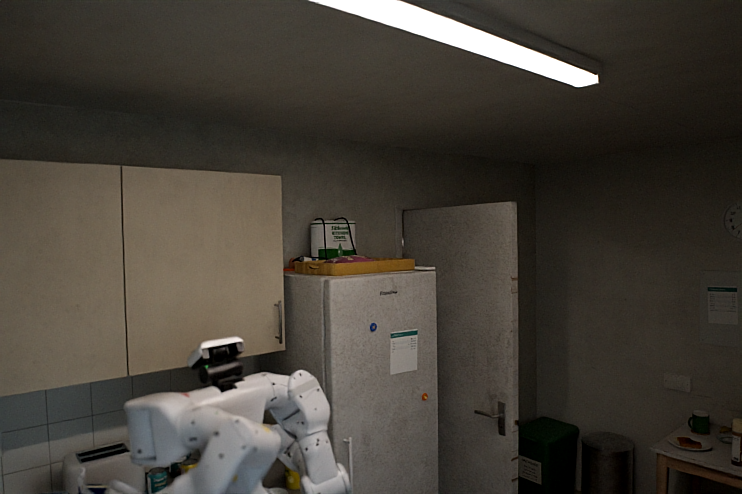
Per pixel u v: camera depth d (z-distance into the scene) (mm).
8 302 1466
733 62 1473
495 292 2331
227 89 1698
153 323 1730
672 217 2974
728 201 2741
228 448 958
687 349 2929
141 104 1852
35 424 1779
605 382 3327
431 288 2164
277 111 2016
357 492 1926
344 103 1917
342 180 2625
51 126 1810
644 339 3123
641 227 3118
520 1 1084
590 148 3029
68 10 1068
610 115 2168
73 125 1855
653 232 3063
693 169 2875
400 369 2055
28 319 1498
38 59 1351
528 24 1206
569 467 3387
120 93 1703
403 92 1782
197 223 1823
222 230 1882
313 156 2514
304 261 2183
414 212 2803
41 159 1792
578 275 3458
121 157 1962
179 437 1033
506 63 1488
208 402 1242
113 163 1944
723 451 2443
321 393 1470
